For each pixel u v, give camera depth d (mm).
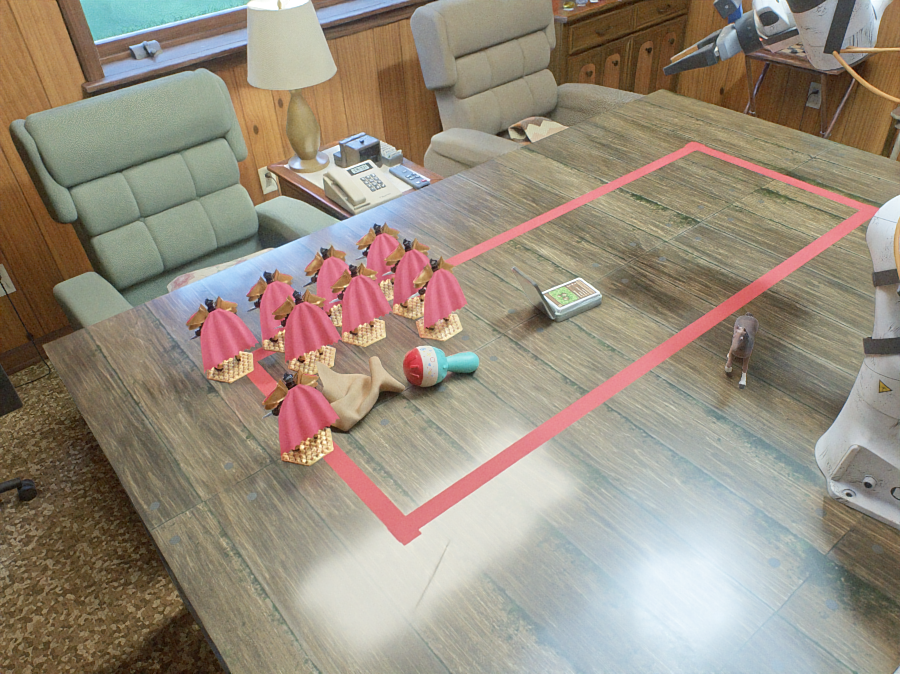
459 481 1048
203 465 1097
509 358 1255
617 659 832
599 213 1628
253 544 981
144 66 2543
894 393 895
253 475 1077
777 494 1002
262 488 1056
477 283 1437
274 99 2925
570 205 1662
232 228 2298
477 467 1067
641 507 996
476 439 1110
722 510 985
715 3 1124
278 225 2288
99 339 1356
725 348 1246
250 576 942
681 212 1613
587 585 908
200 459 1107
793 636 843
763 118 3735
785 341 1253
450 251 1535
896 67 3162
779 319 1301
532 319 1337
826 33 1023
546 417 1139
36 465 2341
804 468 1035
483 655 844
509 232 1583
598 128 1989
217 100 2160
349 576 935
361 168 2451
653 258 1475
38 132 1914
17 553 2077
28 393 2619
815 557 922
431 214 1663
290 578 937
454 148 2694
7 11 2213
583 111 2999
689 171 1764
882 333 890
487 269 1474
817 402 1135
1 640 1869
